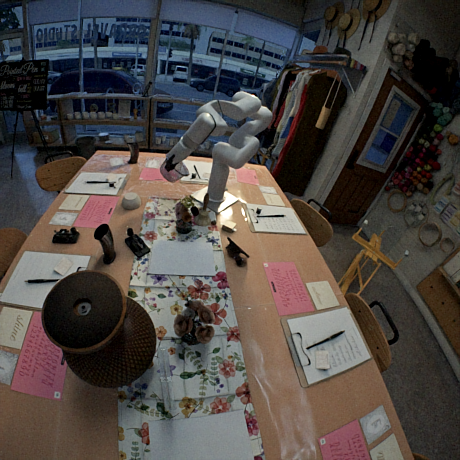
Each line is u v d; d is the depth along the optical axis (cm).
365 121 164.4
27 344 36.9
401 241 207.6
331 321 65.8
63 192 88.4
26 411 25.0
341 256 215.5
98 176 105.2
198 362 48.8
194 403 40.1
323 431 36.7
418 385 102.2
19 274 50.6
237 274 75.9
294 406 42.5
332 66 180.9
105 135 288.6
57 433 24.7
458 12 75.5
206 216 91.3
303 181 231.9
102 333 24.3
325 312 68.6
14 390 27.1
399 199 212.5
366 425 37.0
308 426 38.0
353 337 61.3
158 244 77.8
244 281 74.1
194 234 87.3
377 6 99.6
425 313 160.6
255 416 39.5
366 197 242.4
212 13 212.1
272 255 87.6
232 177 136.6
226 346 54.0
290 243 96.4
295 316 65.7
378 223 245.8
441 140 148.9
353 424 37.7
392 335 141.5
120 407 34.8
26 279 50.4
